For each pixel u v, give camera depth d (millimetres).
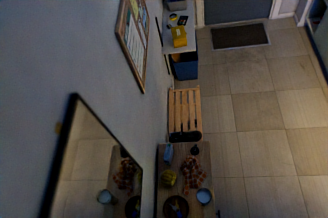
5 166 361
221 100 2540
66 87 544
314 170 2017
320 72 2487
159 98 1785
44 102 463
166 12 2334
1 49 369
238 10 2937
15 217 372
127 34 1021
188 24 2186
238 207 1983
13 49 393
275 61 2664
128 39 1030
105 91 769
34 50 444
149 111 1406
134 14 1158
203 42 3018
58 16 531
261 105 2422
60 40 533
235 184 2081
